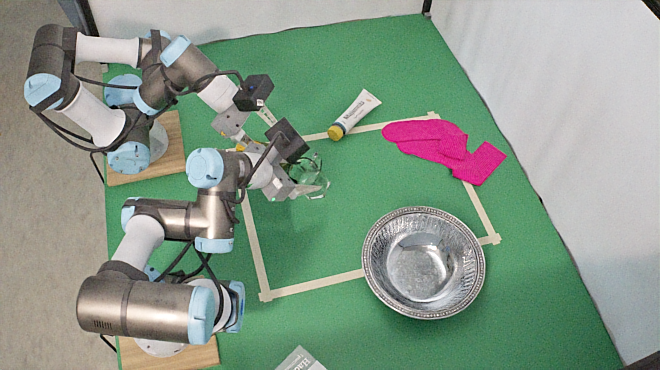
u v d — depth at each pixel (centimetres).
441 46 154.4
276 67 146.0
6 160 235.5
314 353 101.3
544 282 111.6
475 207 122.2
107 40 95.9
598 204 103.1
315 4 150.3
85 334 190.4
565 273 113.0
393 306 99.5
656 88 80.6
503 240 117.4
